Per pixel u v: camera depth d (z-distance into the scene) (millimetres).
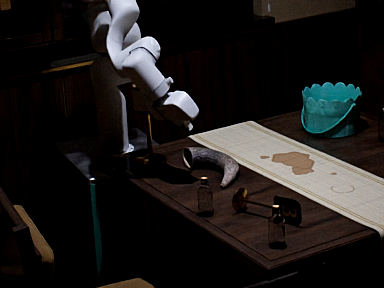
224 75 3909
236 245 2518
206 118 3909
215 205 2759
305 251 2465
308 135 3247
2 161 3525
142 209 3630
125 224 3826
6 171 3540
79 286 3779
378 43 4095
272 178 2916
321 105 3180
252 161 3053
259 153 3115
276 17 3992
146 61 2840
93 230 3176
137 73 2833
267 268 2395
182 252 3319
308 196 2778
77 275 3768
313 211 2686
